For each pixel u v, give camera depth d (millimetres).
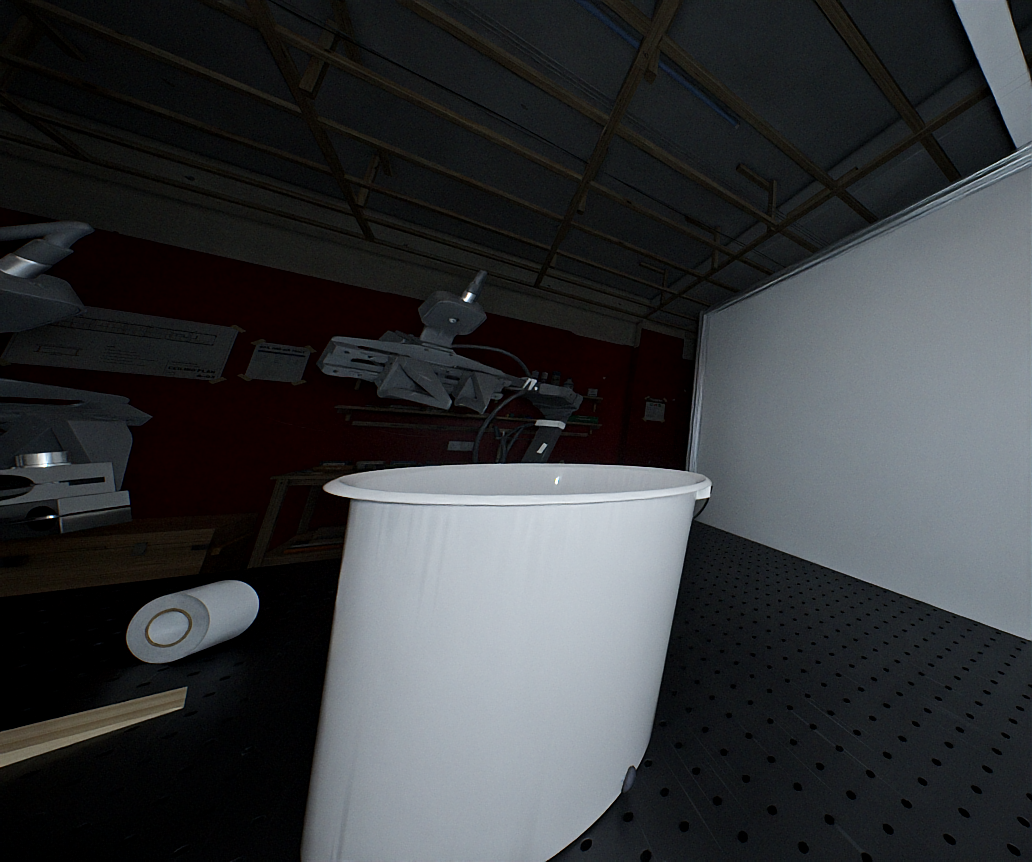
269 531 1564
